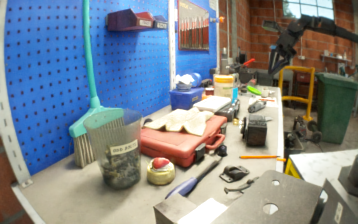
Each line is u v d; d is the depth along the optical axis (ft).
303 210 0.526
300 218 0.494
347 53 11.449
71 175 1.707
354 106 12.205
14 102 1.357
